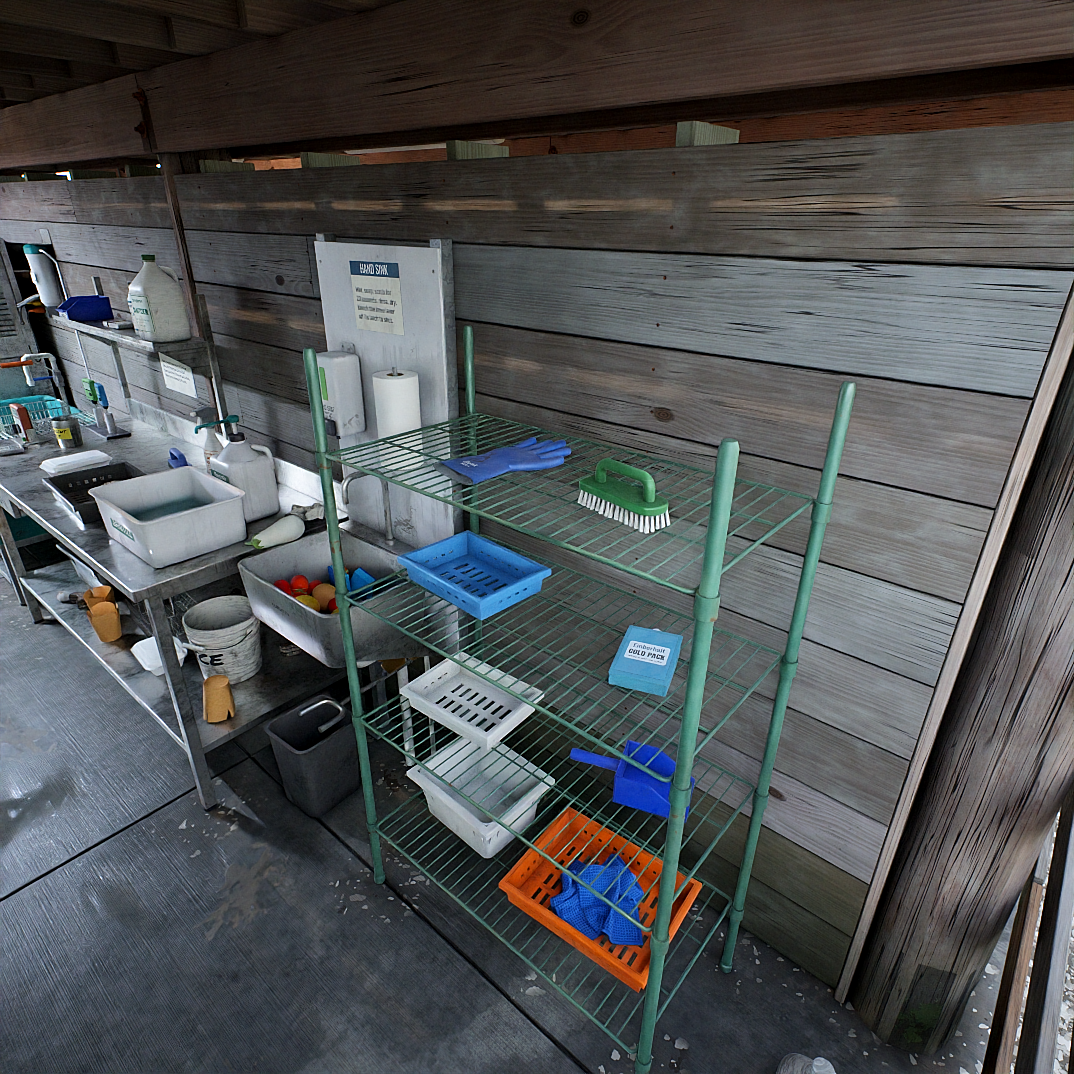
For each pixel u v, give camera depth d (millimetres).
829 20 1013
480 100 1458
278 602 1774
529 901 1581
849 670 1370
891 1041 1595
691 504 1485
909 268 1077
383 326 1743
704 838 1801
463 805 1916
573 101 1319
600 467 1120
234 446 2103
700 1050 1583
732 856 1755
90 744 2462
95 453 2575
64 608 2833
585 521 1707
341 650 1698
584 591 1791
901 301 1099
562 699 2000
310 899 1916
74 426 2819
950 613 1207
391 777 2333
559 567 1680
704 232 1271
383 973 1732
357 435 1986
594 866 1676
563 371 1596
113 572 1863
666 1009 1663
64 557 3785
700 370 1367
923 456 1152
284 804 2221
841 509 1273
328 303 1866
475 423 1610
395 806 2219
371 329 1780
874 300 1123
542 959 1769
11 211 3717
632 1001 1679
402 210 1769
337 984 1707
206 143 2199
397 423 1653
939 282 1057
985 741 1237
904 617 1263
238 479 2087
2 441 2900
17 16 1730
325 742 2081
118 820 2157
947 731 1312
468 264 1681
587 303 1490
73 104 2725
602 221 1401
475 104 1470
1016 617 1149
